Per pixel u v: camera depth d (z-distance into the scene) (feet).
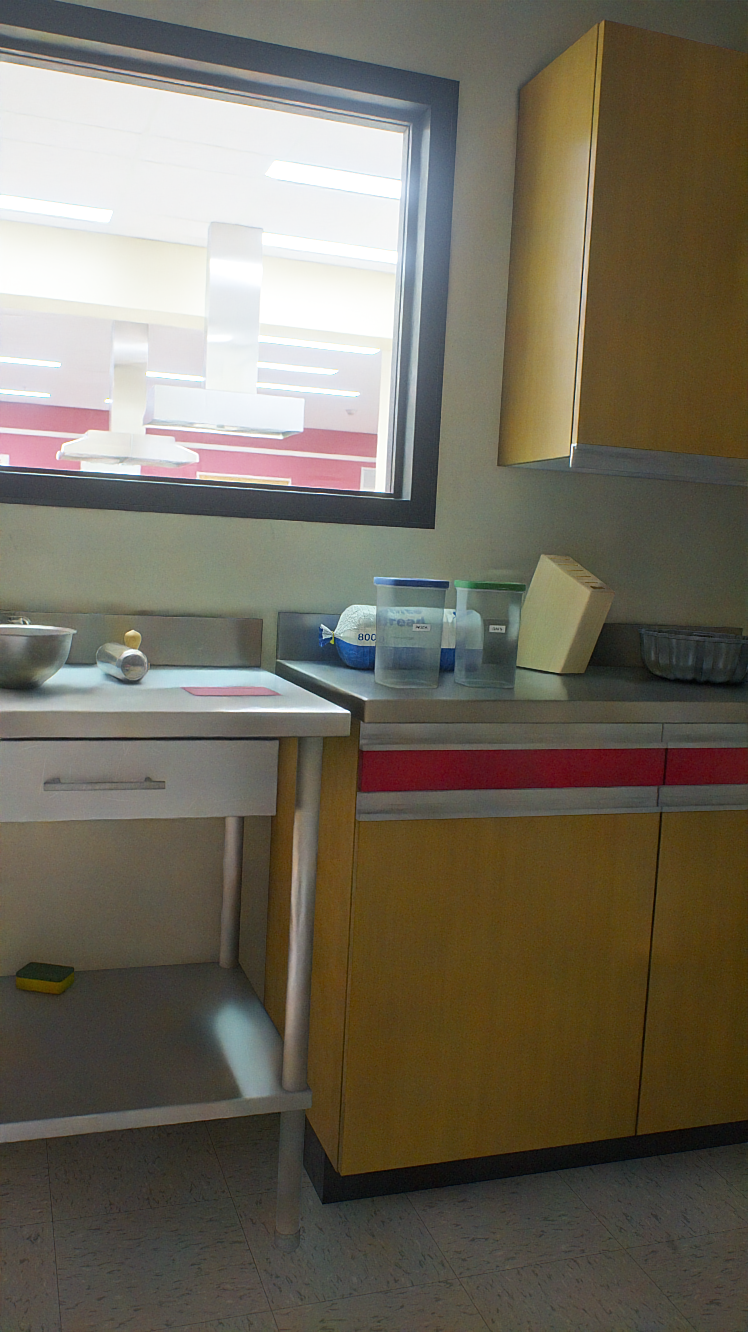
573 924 6.347
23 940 7.276
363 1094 6.038
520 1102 6.361
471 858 6.094
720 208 7.044
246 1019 6.659
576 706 6.120
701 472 7.267
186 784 5.371
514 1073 6.328
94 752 5.215
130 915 7.485
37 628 6.187
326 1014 6.345
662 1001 6.600
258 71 7.125
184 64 7.063
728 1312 5.593
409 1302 5.553
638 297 6.926
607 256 6.829
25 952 7.289
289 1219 5.865
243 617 7.515
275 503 7.462
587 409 6.896
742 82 6.999
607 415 6.944
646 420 7.036
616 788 6.401
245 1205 6.312
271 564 7.538
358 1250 5.952
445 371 7.787
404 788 5.923
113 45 6.841
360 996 5.970
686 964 6.627
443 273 7.671
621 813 6.373
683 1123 6.747
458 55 7.574
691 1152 7.138
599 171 6.752
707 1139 7.187
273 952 7.565
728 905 6.679
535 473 8.090
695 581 8.621
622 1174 6.837
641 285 6.924
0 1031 6.319
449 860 6.053
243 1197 6.389
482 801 6.137
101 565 7.181
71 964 7.394
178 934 7.606
